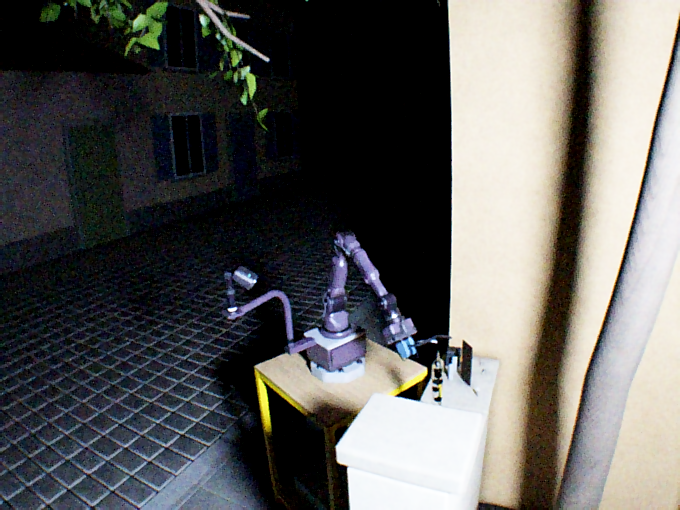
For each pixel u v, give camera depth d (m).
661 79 1.308
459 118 1.643
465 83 1.605
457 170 1.687
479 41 1.550
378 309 4.487
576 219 1.529
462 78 1.606
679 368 1.445
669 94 0.766
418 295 4.794
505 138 1.584
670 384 1.469
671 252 0.864
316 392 1.658
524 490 1.825
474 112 1.614
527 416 1.754
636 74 1.341
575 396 1.647
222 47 1.259
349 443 0.934
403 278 5.336
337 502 1.551
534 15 1.447
